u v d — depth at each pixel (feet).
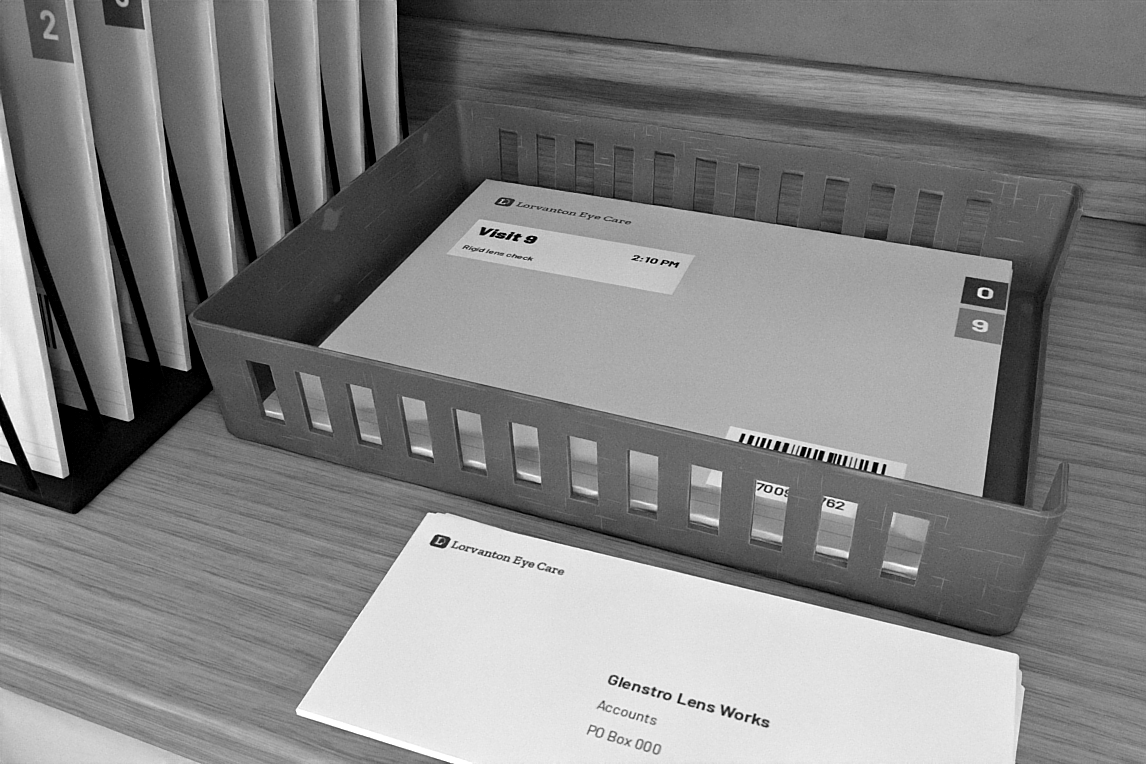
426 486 1.513
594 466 1.451
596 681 1.212
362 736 1.196
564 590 1.322
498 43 2.370
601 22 2.314
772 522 1.358
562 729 1.163
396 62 2.121
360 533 1.452
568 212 2.034
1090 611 1.316
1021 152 2.084
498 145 2.120
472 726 1.168
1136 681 1.232
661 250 1.911
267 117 1.795
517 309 1.767
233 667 1.276
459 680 1.217
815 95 2.172
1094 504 1.465
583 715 1.176
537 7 2.349
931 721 1.160
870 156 1.859
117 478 1.553
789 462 1.234
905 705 1.178
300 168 1.972
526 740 1.153
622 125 2.000
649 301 1.778
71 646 1.307
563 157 2.080
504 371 1.629
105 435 1.601
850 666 1.221
